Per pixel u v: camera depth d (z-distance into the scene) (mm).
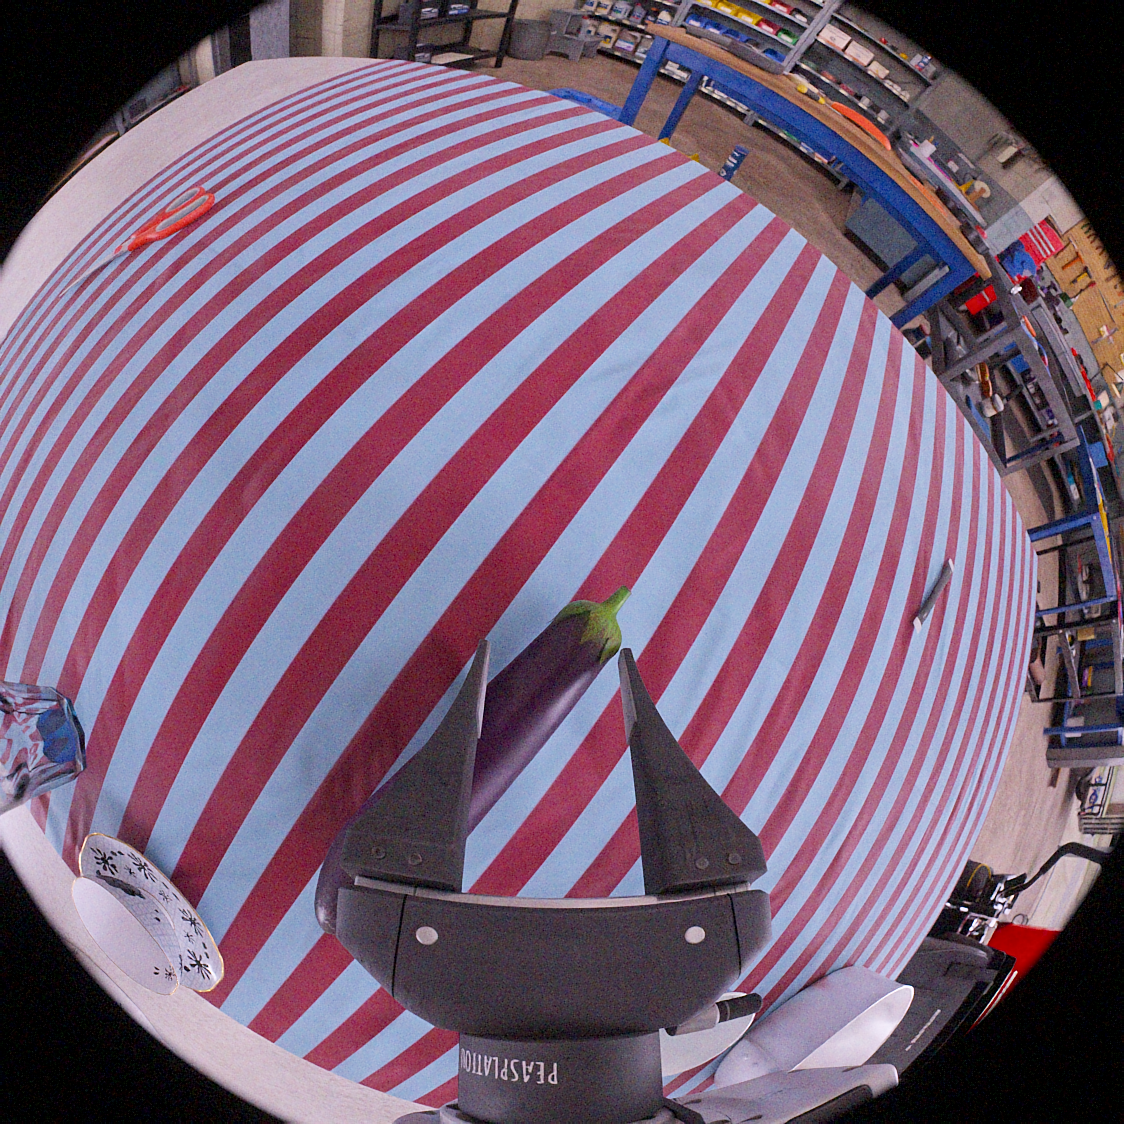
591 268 292
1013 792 1445
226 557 202
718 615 259
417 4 745
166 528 194
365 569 220
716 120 1946
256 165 252
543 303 275
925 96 853
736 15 1118
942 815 283
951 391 909
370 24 864
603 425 265
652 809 131
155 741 168
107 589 175
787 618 270
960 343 1086
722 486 277
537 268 281
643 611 249
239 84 281
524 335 267
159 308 210
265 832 177
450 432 243
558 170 316
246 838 172
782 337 326
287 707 196
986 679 330
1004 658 349
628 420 270
